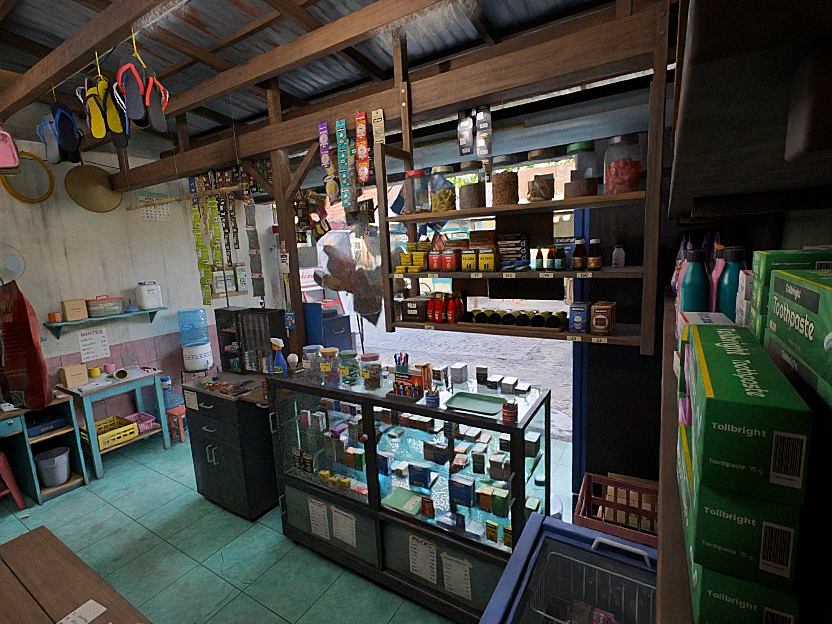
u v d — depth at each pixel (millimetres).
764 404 189
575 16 2134
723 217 1110
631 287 1909
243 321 2919
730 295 694
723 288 702
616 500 1627
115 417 3753
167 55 2634
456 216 1676
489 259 1601
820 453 222
